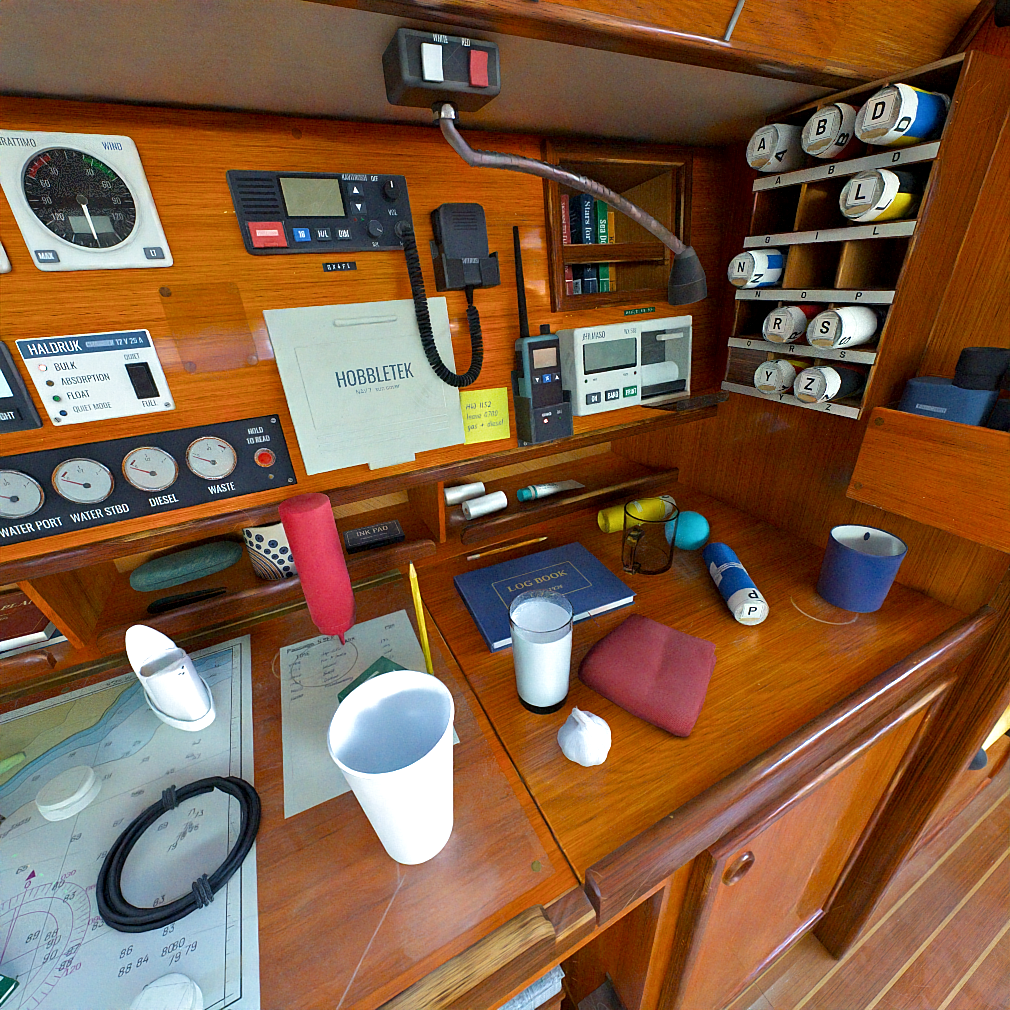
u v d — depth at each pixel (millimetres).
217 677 562
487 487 1018
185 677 468
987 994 875
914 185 467
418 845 355
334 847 387
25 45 325
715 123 603
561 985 590
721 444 876
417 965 318
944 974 902
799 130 535
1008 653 564
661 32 363
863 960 925
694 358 815
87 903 360
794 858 596
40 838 405
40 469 466
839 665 532
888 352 530
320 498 511
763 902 613
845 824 659
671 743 456
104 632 602
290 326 505
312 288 529
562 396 669
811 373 551
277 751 469
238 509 558
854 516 694
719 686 514
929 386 522
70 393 458
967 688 611
